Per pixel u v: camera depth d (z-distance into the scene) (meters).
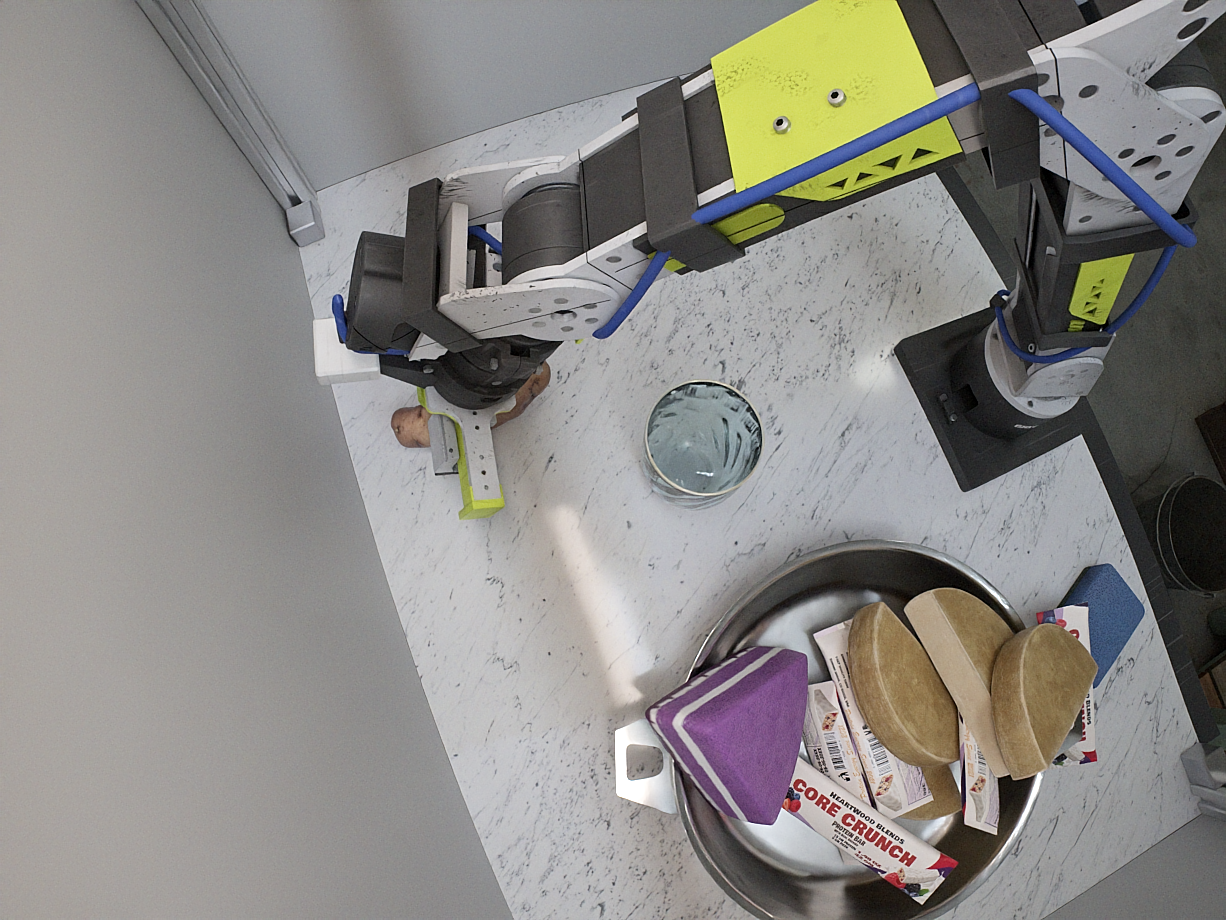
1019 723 0.347
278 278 0.488
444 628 0.498
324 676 0.325
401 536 0.515
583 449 0.532
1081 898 0.430
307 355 0.504
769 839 0.450
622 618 0.500
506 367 0.342
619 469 0.528
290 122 0.502
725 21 0.569
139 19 0.319
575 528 0.517
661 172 0.233
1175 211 0.215
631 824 0.463
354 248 0.578
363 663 0.388
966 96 0.155
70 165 0.220
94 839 0.133
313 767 0.272
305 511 0.388
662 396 0.437
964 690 0.398
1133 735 0.467
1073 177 0.194
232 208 0.421
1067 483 0.523
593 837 0.460
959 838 0.430
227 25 0.388
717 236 0.231
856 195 0.215
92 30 0.259
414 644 0.495
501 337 0.338
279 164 0.507
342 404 0.542
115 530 0.197
